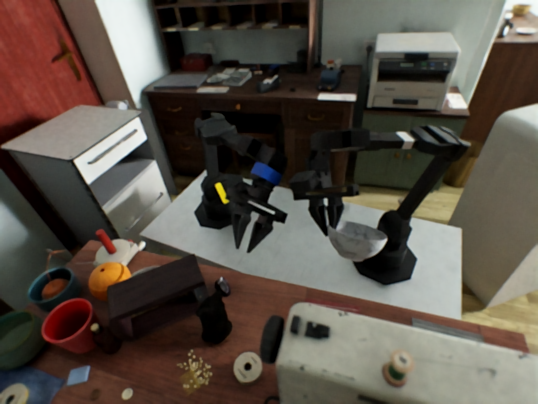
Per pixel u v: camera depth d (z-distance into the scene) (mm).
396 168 2061
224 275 848
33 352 691
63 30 1754
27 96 1618
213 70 2258
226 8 1905
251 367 658
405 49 1616
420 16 1830
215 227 1152
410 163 2006
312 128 1876
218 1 1949
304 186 574
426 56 1566
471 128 2275
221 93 1894
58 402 636
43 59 1670
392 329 420
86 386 656
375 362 390
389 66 1647
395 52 1618
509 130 1138
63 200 1435
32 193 1717
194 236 1138
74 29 1793
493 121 2198
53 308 772
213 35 2271
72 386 658
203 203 1157
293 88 1814
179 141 2286
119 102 1529
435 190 2181
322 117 1788
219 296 643
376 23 1920
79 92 1907
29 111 1639
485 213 1326
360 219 1136
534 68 1925
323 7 1947
